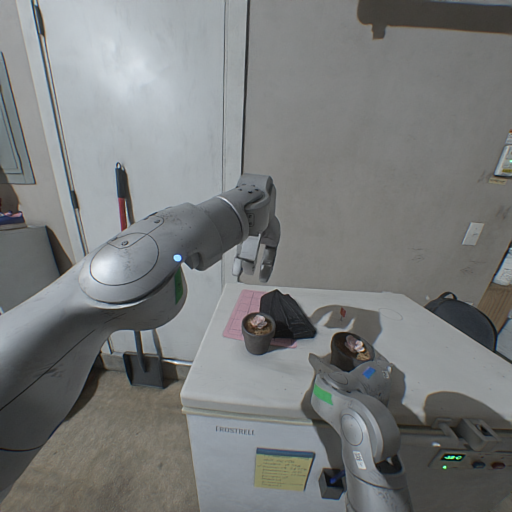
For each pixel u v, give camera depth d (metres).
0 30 0.656
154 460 0.778
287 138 0.726
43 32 0.651
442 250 0.824
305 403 0.329
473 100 0.638
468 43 0.587
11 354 0.071
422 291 0.896
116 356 1.145
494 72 0.607
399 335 0.522
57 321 0.087
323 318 0.597
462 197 0.747
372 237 0.828
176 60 0.662
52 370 0.079
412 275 0.873
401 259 0.851
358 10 0.583
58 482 0.682
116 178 0.784
